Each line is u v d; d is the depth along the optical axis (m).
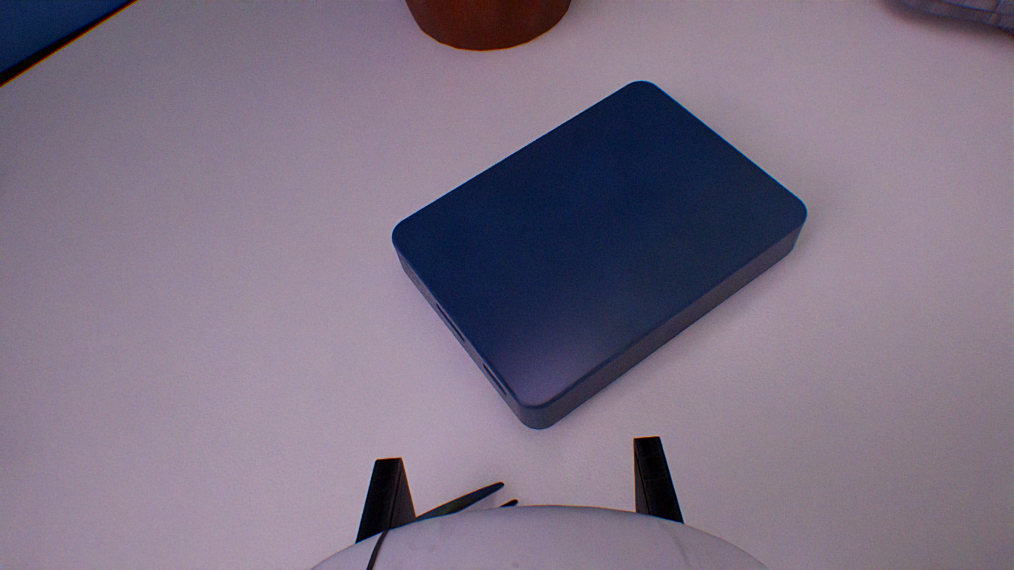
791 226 0.177
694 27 0.242
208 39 0.264
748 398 0.173
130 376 0.192
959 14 0.221
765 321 0.183
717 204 0.183
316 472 0.173
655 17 0.247
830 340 0.178
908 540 0.153
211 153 0.233
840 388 0.172
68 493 0.176
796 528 0.156
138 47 0.265
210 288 0.205
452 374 0.183
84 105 0.251
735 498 0.161
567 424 0.174
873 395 0.170
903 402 0.169
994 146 0.205
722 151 0.192
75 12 0.271
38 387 0.193
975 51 0.225
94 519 0.172
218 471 0.176
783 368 0.176
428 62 0.246
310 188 0.221
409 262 0.183
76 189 0.230
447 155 0.223
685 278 0.172
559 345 0.166
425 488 0.169
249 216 0.217
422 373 0.184
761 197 0.183
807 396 0.171
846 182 0.203
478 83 0.238
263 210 0.218
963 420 0.165
